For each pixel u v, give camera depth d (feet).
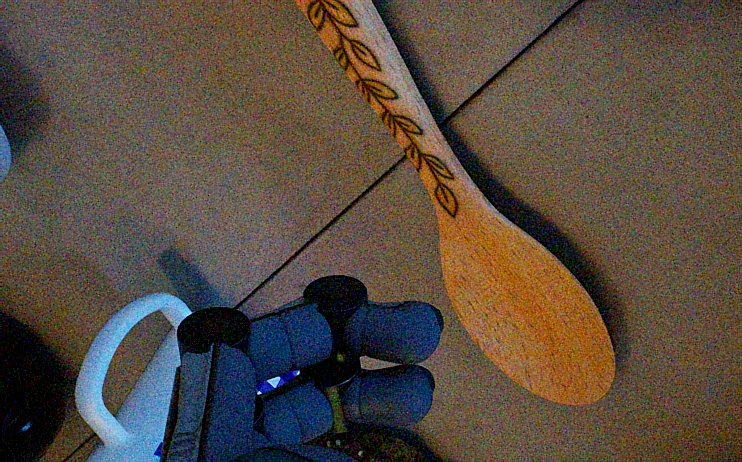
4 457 1.938
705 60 1.134
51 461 2.359
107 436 1.571
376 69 1.239
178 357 1.690
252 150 1.474
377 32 1.219
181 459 0.687
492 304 1.467
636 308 1.412
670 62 1.151
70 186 1.674
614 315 1.435
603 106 1.220
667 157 1.234
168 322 1.827
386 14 1.243
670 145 1.222
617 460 1.640
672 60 1.148
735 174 1.216
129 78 1.466
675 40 1.131
